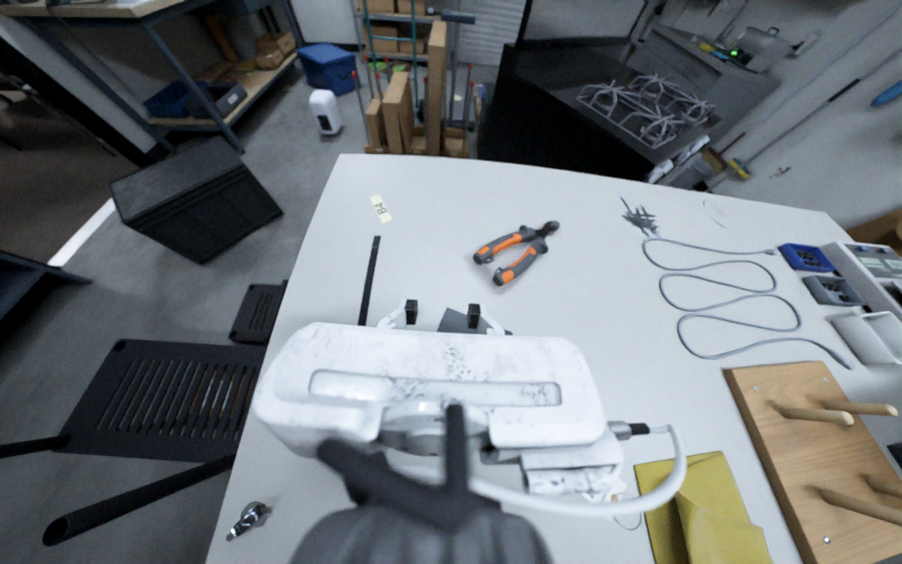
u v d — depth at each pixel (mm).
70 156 1529
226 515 187
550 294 342
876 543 202
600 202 455
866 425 282
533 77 711
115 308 1039
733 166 1701
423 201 404
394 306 311
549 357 142
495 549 53
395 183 419
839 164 1177
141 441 491
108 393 528
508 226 395
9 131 1612
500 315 319
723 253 429
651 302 353
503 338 155
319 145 1806
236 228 1248
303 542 58
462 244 368
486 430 105
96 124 1209
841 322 358
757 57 1342
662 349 315
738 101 1560
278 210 1395
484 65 2990
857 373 324
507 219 402
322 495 205
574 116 638
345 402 104
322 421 89
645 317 338
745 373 292
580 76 778
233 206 1162
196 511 731
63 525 224
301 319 288
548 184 461
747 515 217
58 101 1066
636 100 735
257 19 2313
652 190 501
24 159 1470
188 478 356
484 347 146
